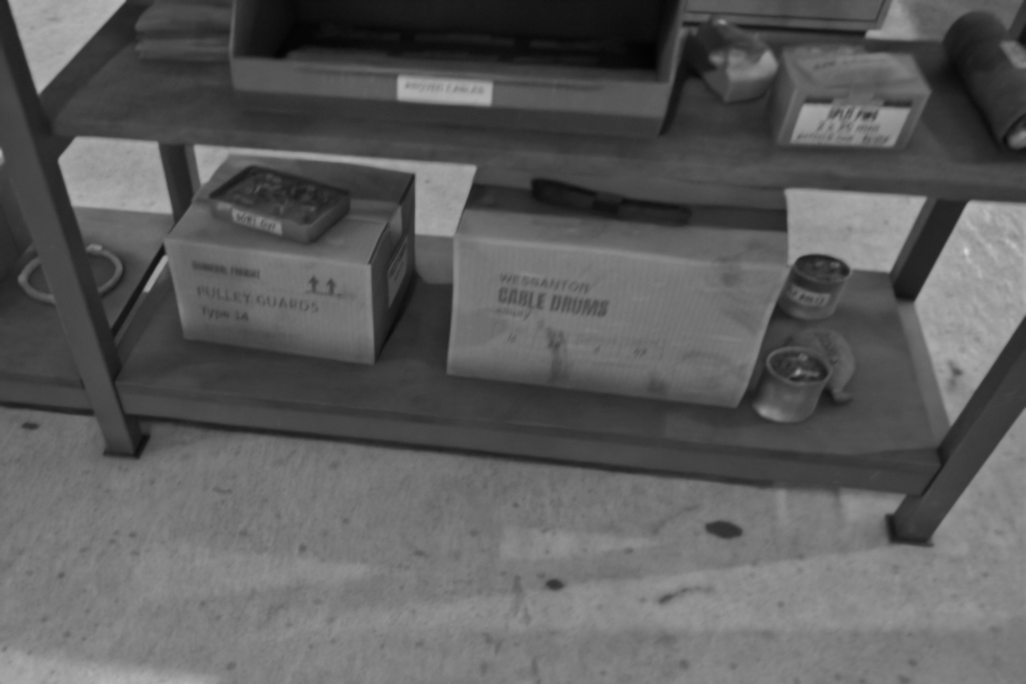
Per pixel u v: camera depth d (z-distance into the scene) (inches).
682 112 37.36
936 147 35.36
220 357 47.78
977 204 66.66
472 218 41.34
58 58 83.64
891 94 33.68
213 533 47.23
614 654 42.32
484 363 45.73
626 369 44.32
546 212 41.64
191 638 43.09
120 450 50.58
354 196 46.34
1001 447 50.71
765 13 81.36
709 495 48.62
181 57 40.75
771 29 83.41
